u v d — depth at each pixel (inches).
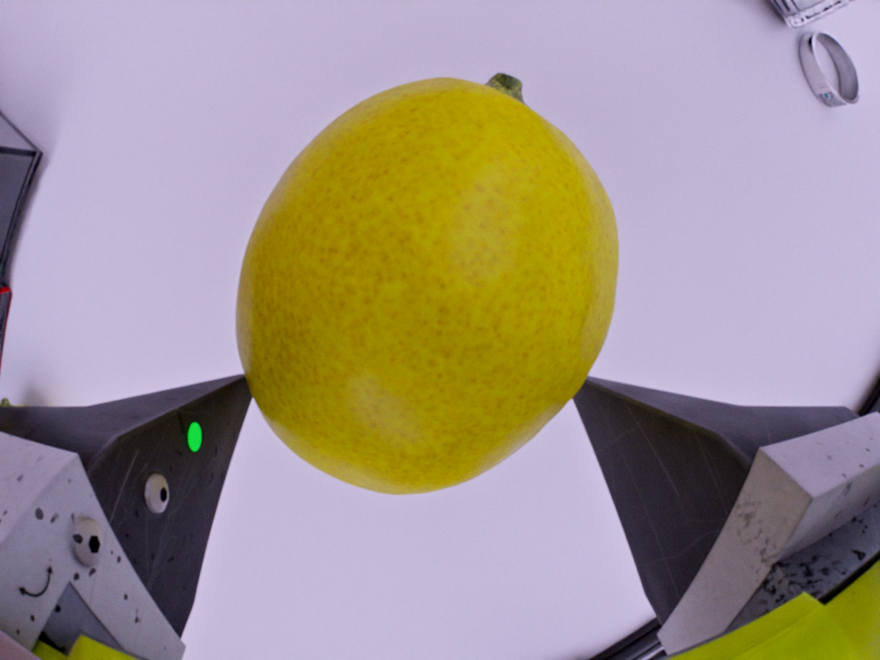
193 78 6.12
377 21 6.22
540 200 2.24
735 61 6.68
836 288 8.01
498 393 2.41
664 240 7.39
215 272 6.91
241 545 8.08
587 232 2.43
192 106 6.24
